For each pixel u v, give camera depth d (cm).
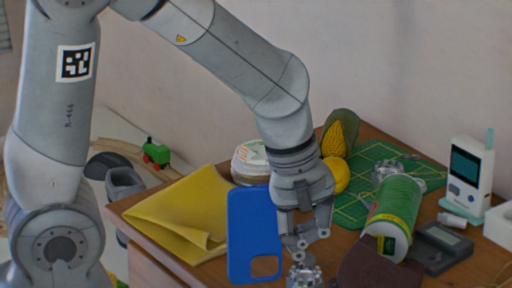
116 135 282.9
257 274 179.8
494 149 196.8
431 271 178.6
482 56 193.0
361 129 217.4
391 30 208.0
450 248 181.5
